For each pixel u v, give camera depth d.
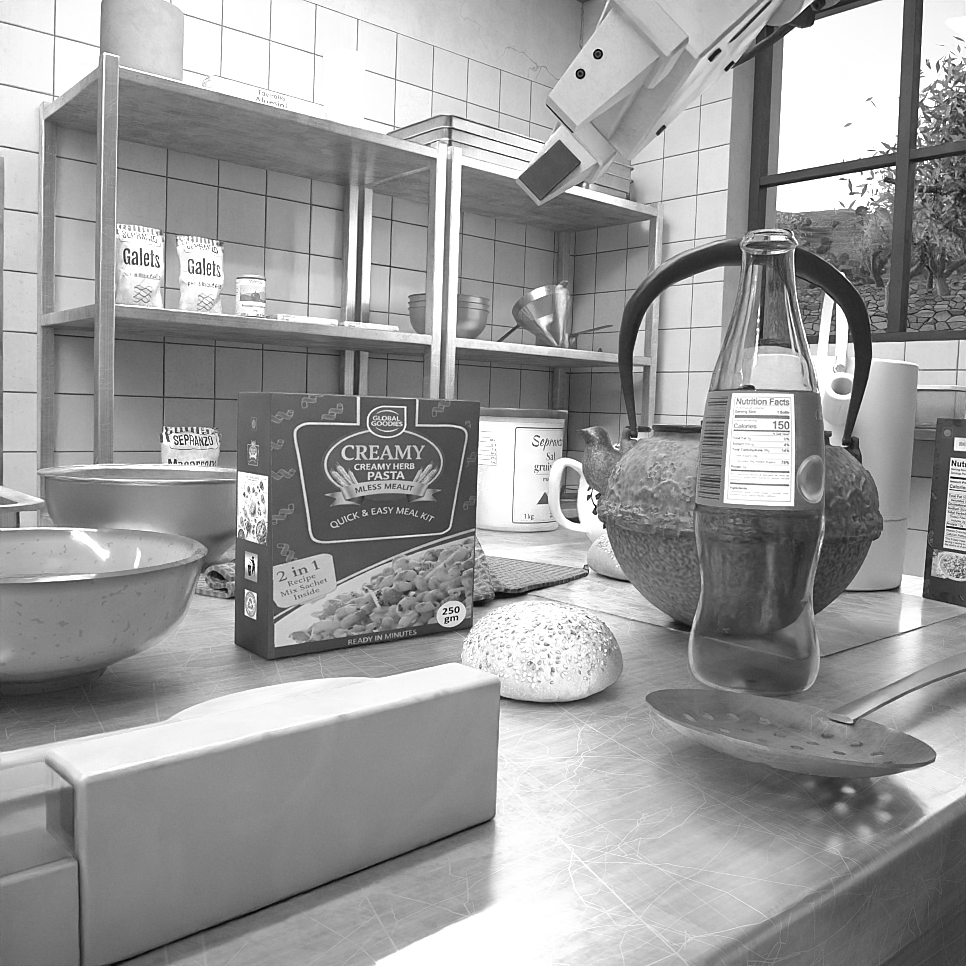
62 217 2.385
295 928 0.218
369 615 0.484
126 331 2.430
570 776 0.317
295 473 0.450
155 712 0.367
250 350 2.764
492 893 0.238
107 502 0.627
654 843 0.269
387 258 3.060
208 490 0.649
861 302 0.535
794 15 0.421
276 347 2.820
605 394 3.534
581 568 0.724
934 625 0.576
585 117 0.357
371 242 3.014
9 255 2.307
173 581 0.386
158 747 0.210
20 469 2.366
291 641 0.455
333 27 2.858
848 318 0.539
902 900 0.276
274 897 0.227
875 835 0.277
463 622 0.526
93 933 0.195
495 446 0.958
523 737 0.354
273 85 2.743
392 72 3.015
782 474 0.400
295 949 0.209
